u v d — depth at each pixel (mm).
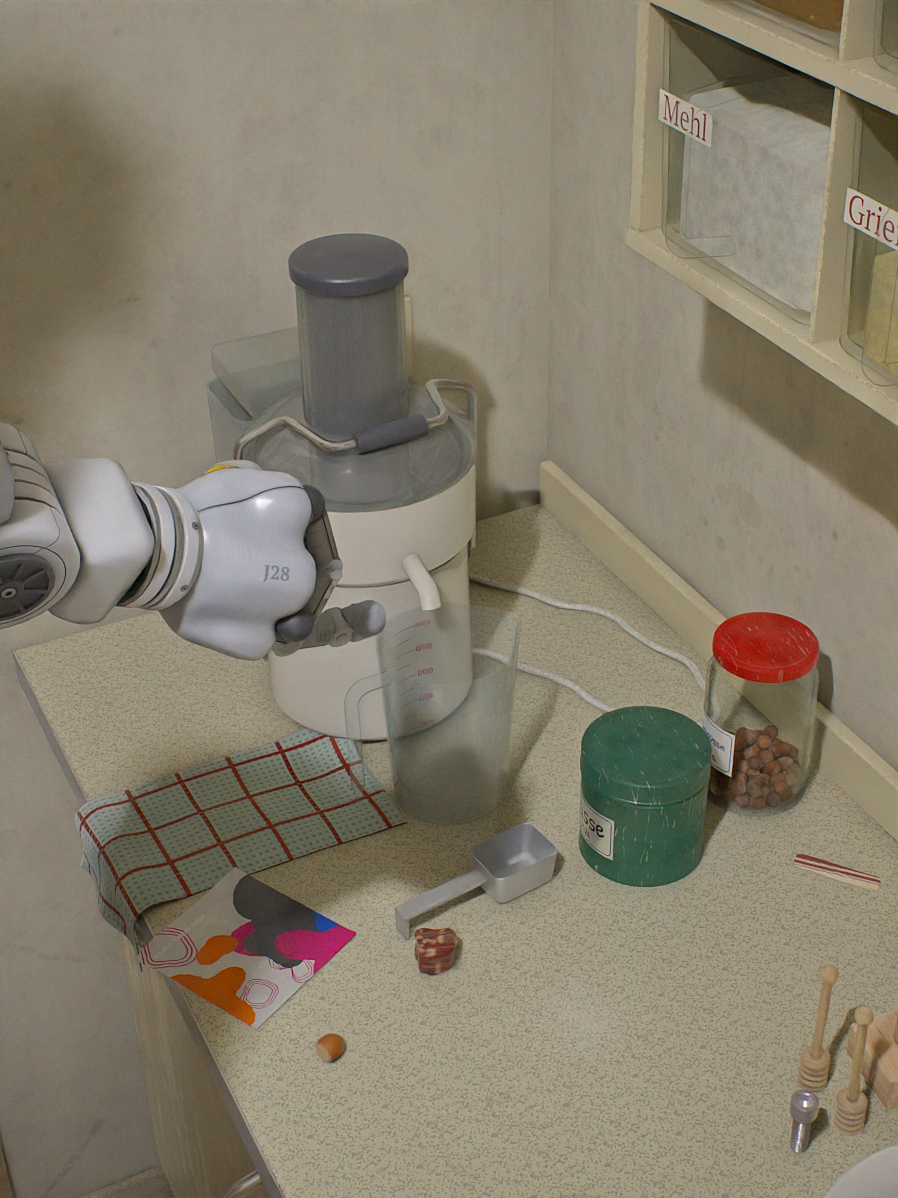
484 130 1598
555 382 1762
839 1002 1253
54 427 1555
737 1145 1152
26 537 737
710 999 1258
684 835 1337
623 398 1641
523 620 1656
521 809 1433
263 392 1633
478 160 1611
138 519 796
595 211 1594
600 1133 1163
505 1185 1131
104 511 792
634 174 1153
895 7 927
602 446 1706
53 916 1842
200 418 1617
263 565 834
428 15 1516
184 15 1420
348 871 1377
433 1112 1180
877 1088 1178
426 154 1584
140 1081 2028
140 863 1380
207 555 830
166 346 1564
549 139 1634
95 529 785
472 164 1610
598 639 1628
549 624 1650
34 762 1730
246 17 1444
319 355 1361
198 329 1570
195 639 862
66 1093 1983
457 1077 1205
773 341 1055
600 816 1335
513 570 1728
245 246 1549
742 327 1426
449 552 1421
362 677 1457
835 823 1411
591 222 1607
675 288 1504
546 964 1290
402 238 1617
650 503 1648
